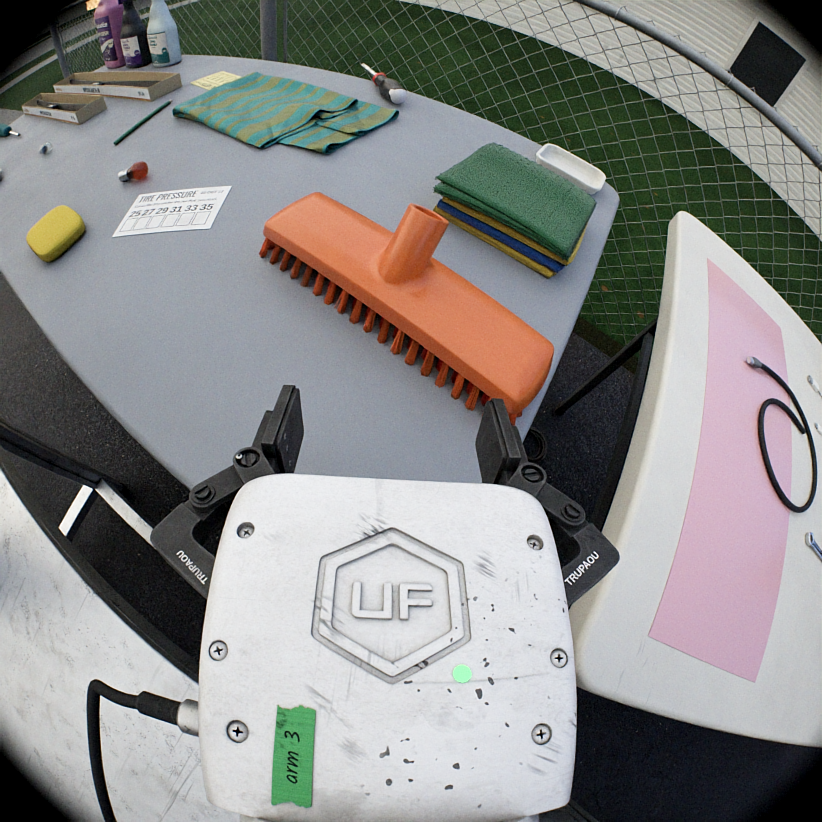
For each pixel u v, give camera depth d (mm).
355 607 82
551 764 56
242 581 84
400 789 50
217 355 265
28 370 893
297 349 278
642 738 773
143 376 247
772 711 204
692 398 333
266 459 133
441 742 59
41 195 309
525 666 74
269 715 59
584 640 228
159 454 230
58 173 331
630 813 643
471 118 490
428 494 112
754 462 318
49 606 256
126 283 276
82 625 261
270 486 107
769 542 283
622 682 215
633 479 297
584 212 350
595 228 414
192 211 321
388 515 104
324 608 81
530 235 321
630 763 733
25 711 185
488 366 250
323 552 93
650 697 211
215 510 123
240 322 279
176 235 306
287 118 402
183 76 484
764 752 720
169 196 326
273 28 819
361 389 274
